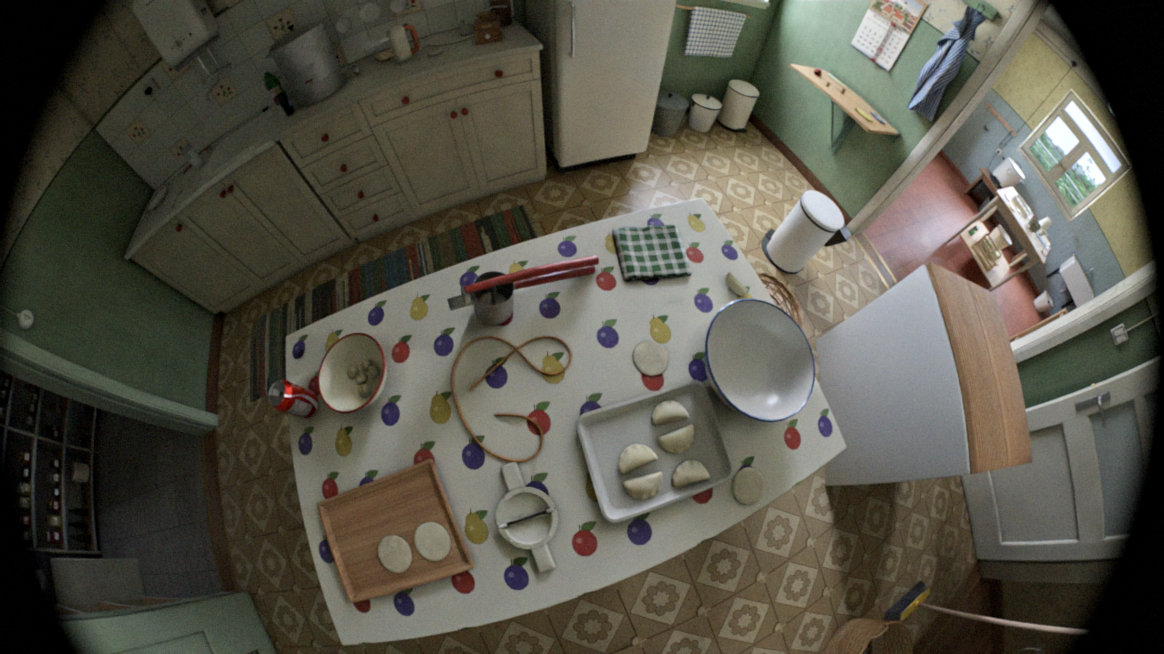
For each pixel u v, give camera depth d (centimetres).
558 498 56.7
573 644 102.7
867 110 119.3
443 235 171.3
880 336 104.6
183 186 86.1
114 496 94.0
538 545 52.4
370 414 61.2
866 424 106.8
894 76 99.7
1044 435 63.5
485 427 61.2
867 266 173.9
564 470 58.6
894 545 110.6
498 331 68.4
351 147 114.3
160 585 81.1
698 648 100.7
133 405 73.0
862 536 114.5
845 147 157.4
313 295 157.6
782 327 63.4
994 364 65.0
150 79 46.1
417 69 99.9
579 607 108.9
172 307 107.7
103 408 58.7
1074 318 47.4
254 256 131.9
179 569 90.0
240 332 149.0
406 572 49.7
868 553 110.8
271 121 95.3
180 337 111.8
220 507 110.3
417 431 60.4
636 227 78.1
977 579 91.4
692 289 72.9
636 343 67.9
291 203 121.2
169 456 115.6
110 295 63.7
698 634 103.3
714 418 60.9
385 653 95.4
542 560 51.6
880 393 101.4
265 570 102.3
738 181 194.3
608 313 70.3
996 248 160.3
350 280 161.0
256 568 101.8
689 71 186.9
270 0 61.1
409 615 47.0
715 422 60.7
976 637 73.3
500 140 147.4
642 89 140.3
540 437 60.8
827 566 110.7
